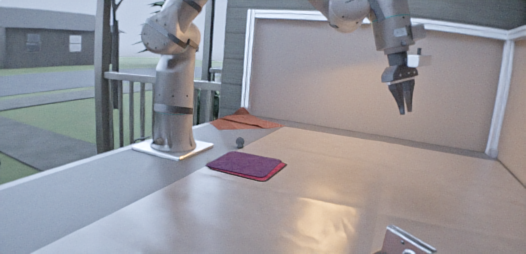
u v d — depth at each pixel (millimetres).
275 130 1474
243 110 1730
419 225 659
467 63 1321
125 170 853
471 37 1291
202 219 637
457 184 923
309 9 1661
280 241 580
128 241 530
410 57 690
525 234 607
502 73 1235
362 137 1470
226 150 1115
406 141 1458
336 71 1575
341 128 1618
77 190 699
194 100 2104
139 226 584
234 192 779
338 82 1581
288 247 562
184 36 925
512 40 1183
